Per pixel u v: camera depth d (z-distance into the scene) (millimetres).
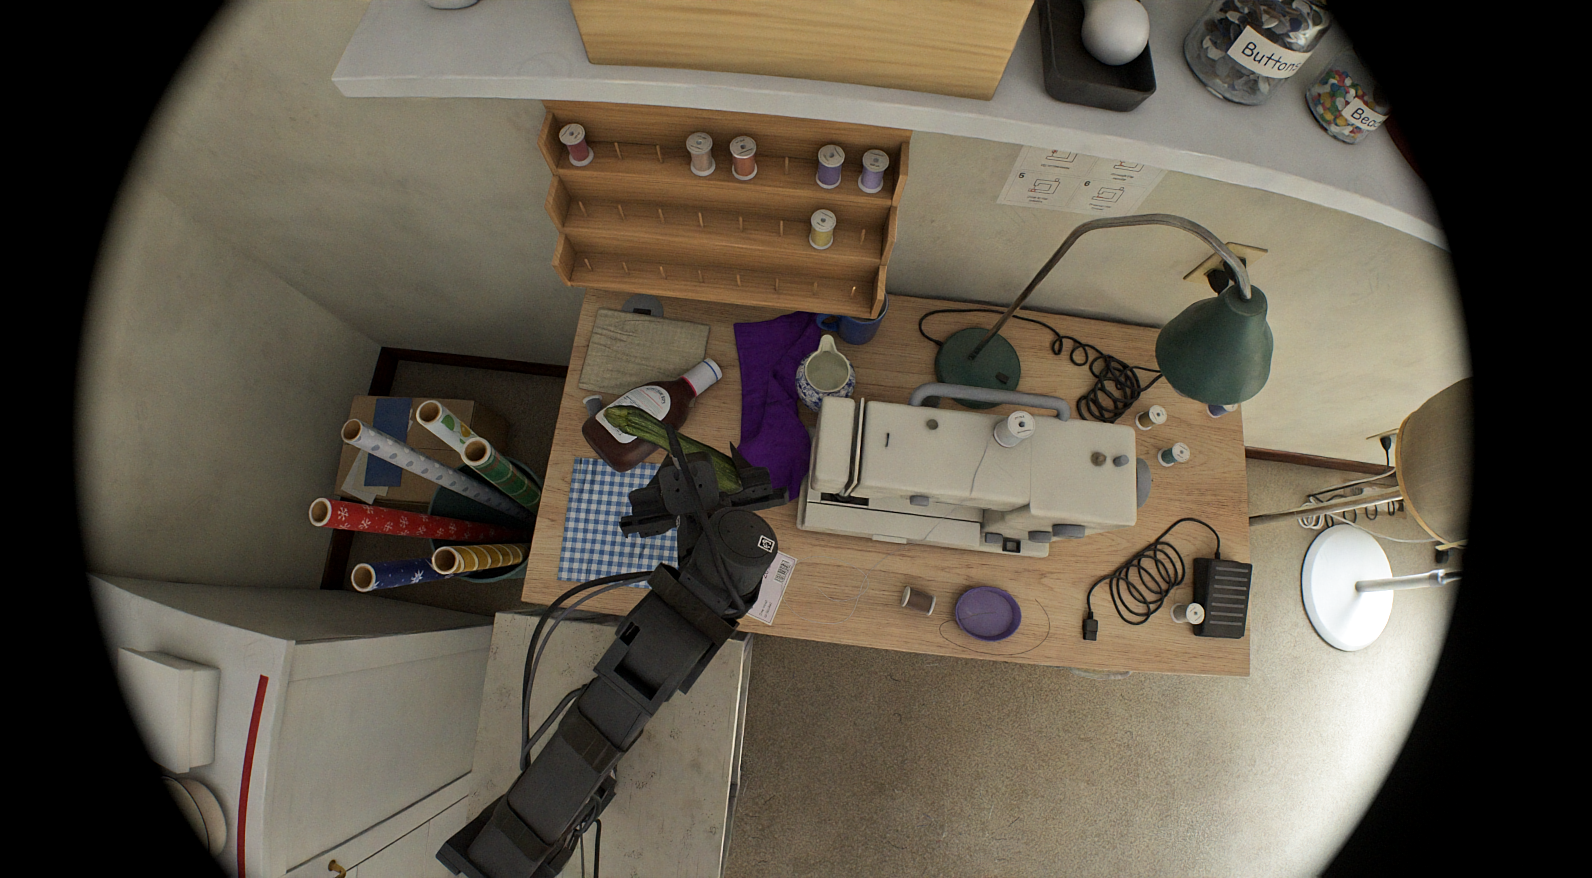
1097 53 382
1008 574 952
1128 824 1513
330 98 733
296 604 1198
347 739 949
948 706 1598
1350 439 1506
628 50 387
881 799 1540
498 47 407
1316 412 1364
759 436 973
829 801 1540
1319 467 1756
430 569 1086
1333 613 1611
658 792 854
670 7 351
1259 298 565
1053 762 1559
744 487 598
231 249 1179
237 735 745
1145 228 821
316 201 991
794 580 950
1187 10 422
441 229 1059
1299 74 410
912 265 1008
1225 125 393
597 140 779
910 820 1526
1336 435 1494
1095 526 727
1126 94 371
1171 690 1600
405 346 1739
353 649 950
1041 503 693
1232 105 398
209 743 729
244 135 808
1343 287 856
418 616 1393
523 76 400
